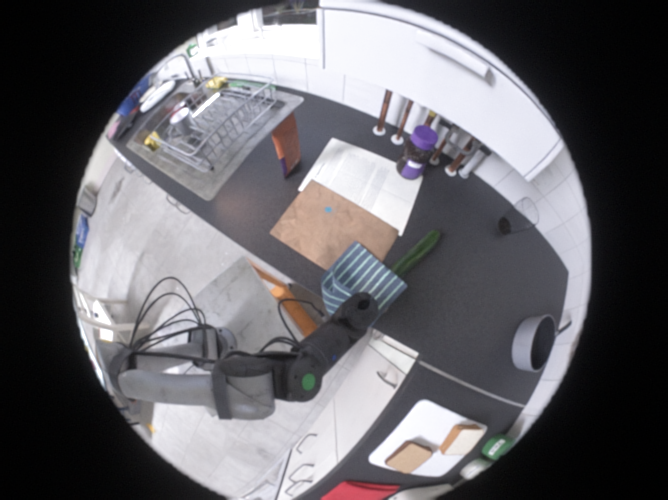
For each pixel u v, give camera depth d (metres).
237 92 0.714
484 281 0.550
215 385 0.198
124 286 1.423
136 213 1.578
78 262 1.379
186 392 0.180
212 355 0.489
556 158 0.306
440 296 0.541
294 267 0.555
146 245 1.508
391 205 0.594
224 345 0.565
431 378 0.494
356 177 0.612
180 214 1.566
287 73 0.641
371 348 1.098
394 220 0.584
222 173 0.614
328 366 0.312
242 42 0.600
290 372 0.256
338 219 0.582
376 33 0.181
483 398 0.471
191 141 0.659
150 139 0.800
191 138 0.663
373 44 0.205
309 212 0.585
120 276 1.442
